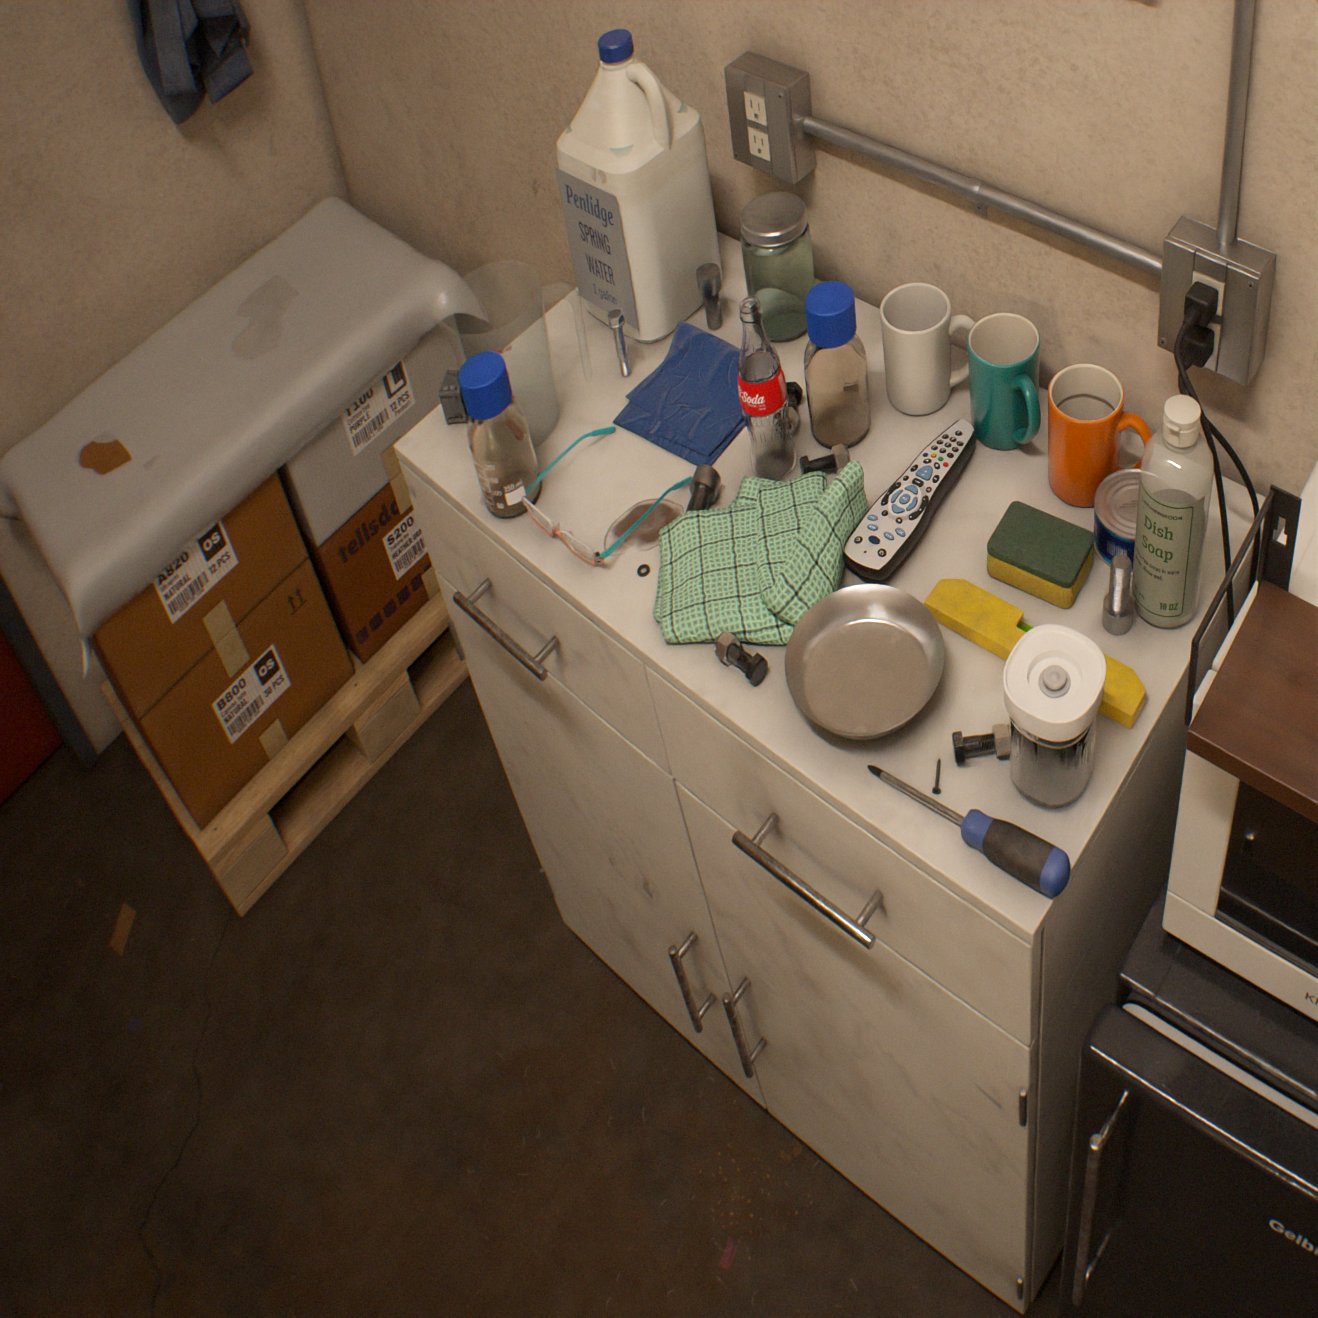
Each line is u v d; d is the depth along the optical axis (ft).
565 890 5.753
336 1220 5.085
